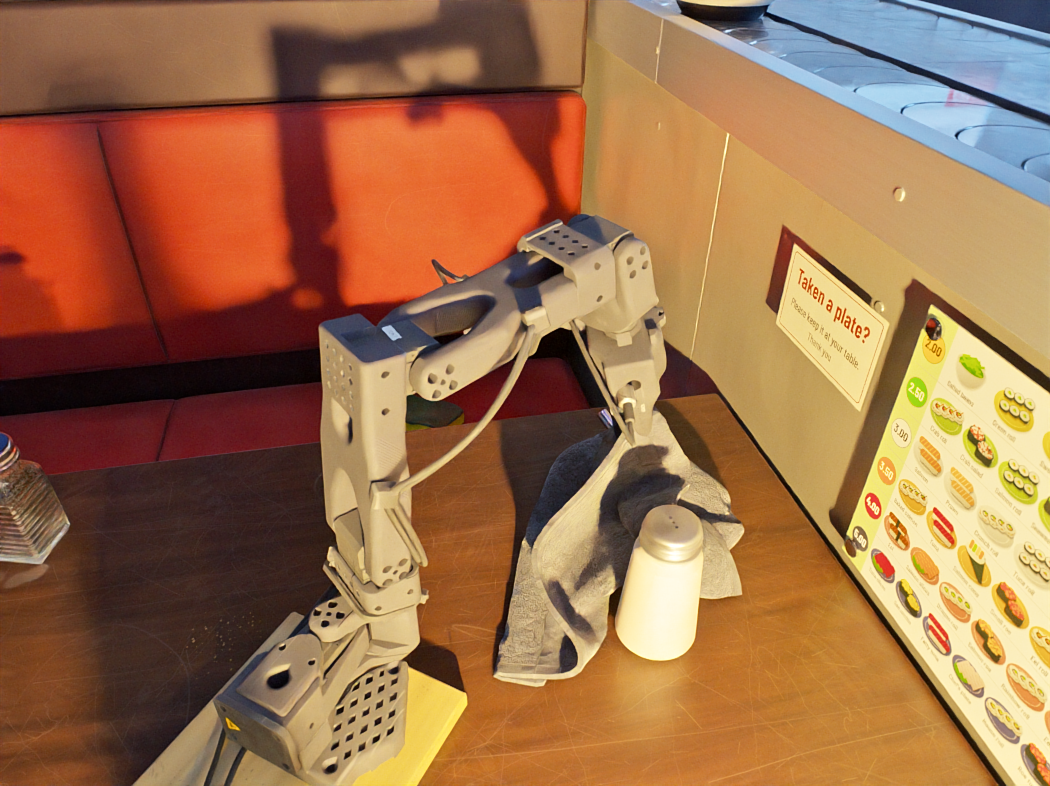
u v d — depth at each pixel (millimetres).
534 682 499
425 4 991
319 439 1149
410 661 516
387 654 471
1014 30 809
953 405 457
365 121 1031
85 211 1009
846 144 533
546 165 1118
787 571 587
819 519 647
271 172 1036
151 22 934
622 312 447
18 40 912
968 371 442
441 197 1109
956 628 475
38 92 949
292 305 1154
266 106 1013
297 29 975
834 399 605
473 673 509
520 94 1084
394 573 411
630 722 482
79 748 459
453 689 484
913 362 488
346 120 1026
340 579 452
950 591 477
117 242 1044
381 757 437
